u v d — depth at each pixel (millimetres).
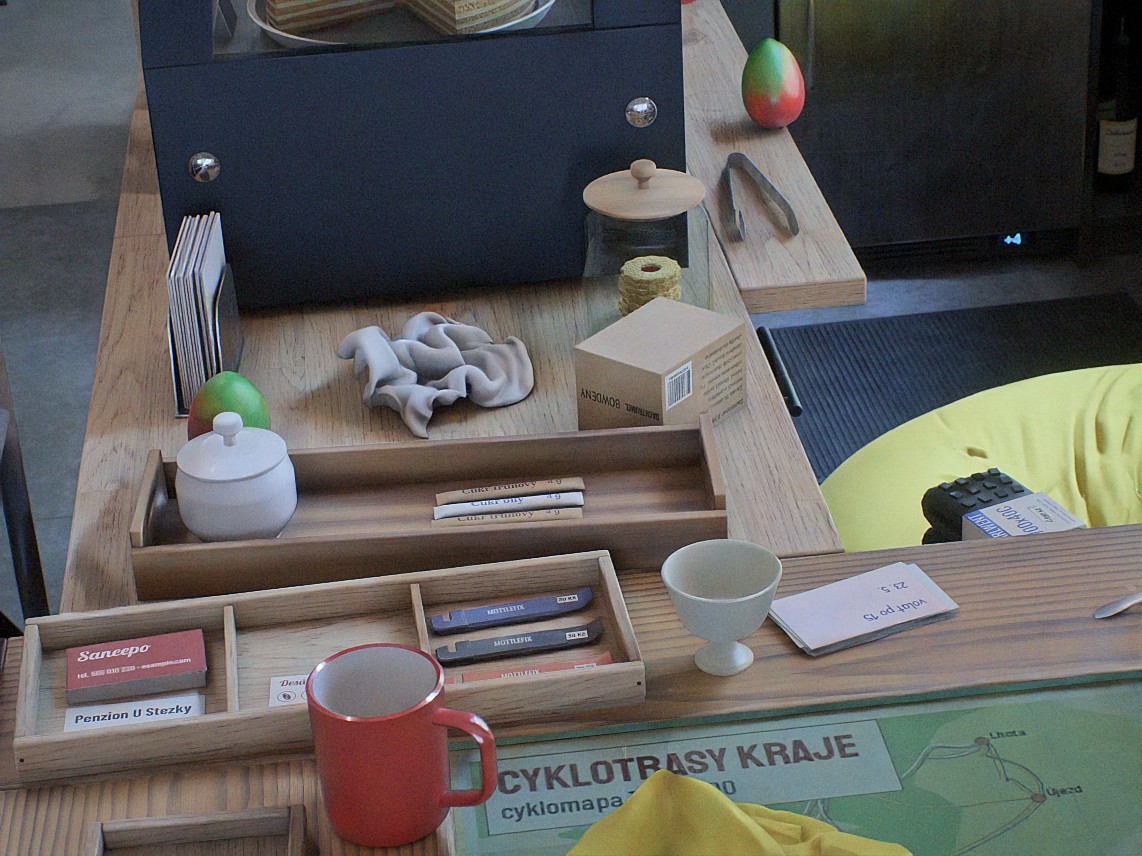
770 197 2279
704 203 2283
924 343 4089
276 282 2080
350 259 2077
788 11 4024
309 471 1804
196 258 1924
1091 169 4242
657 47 2019
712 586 1594
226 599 1630
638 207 1936
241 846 1429
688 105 2514
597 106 2037
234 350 2007
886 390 3944
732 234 2214
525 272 2102
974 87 4126
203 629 1637
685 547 1583
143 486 1738
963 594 1645
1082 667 1561
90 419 1949
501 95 2023
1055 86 4142
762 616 1550
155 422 1939
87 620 1620
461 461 1805
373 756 1394
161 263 2219
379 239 2072
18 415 4025
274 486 1707
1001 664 1569
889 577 1656
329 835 1444
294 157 2028
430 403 1889
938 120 4147
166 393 1984
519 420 1911
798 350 4089
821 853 1373
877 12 4043
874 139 4150
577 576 1661
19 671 1619
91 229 4717
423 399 1895
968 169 4196
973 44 4089
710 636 1549
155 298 2151
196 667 1578
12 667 1623
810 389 3960
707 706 1543
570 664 1573
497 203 2068
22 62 5626
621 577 1687
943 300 4242
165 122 2001
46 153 5095
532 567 1652
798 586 1665
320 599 1639
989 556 1687
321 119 2015
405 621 1639
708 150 2400
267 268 2072
